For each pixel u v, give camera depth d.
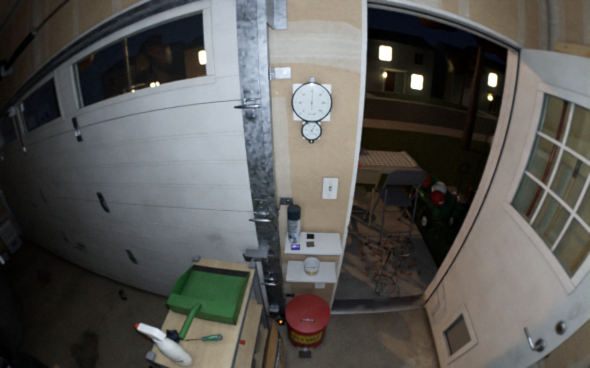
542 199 0.549
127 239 1.355
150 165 1.003
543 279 0.470
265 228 1.140
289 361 1.306
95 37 0.622
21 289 1.247
